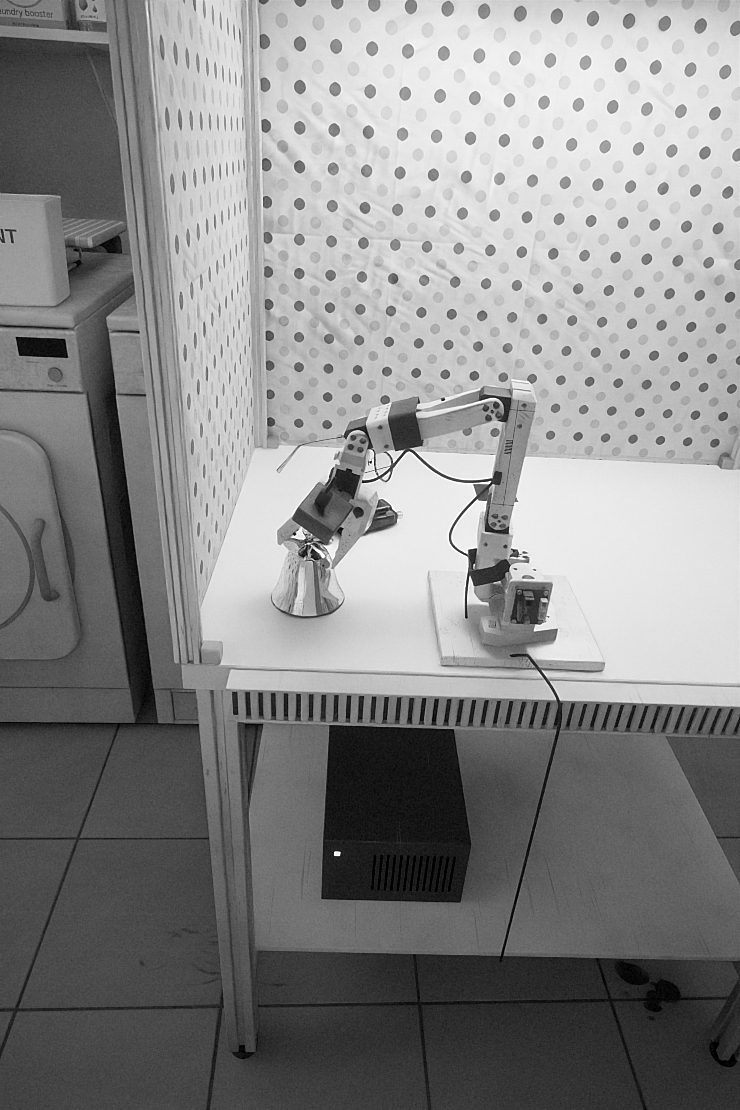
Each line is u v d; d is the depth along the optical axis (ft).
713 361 3.875
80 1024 3.856
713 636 2.692
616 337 3.806
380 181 3.425
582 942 3.597
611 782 4.515
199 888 4.578
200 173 2.380
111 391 4.847
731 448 4.129
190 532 2.156
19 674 5.381
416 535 3.251
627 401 3.983
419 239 3.556
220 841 2.891
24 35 4.642
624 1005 4.093
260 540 3.136
